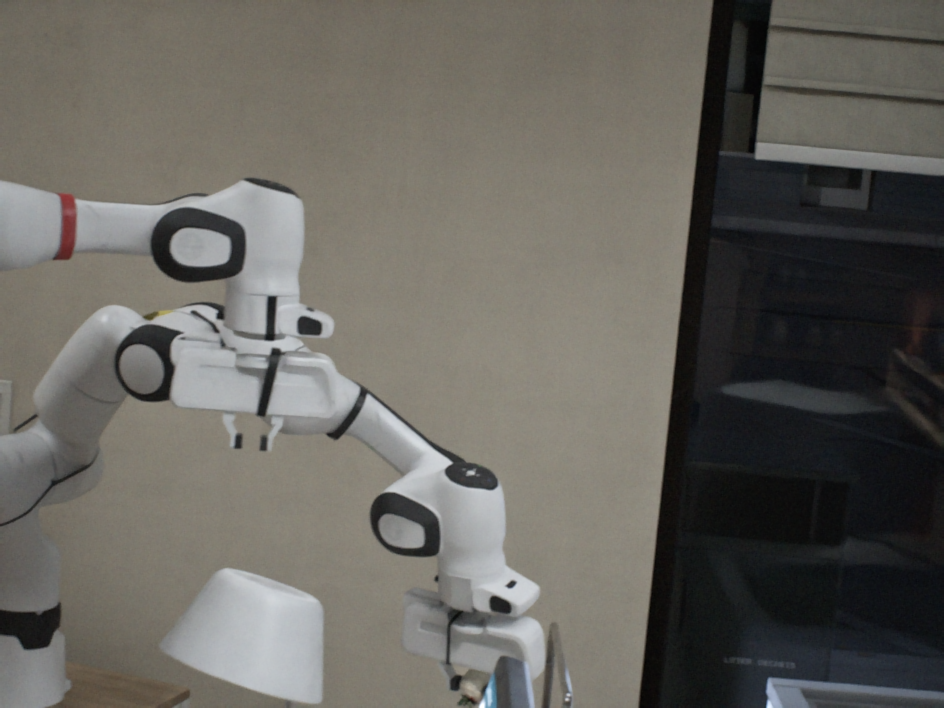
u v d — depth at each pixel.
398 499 2.799
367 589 3.797
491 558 2.791
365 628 3.807
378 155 3.687
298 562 3.789
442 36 3.658
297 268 2.566
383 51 3.662
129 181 3.692
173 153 3.685
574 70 3.667
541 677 3.821
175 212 2.521
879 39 3.655
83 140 3.682
